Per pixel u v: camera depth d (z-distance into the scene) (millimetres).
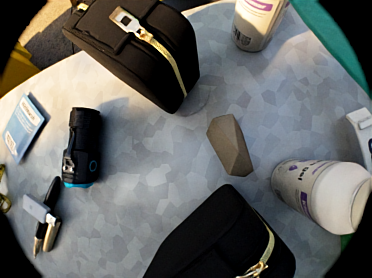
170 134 192
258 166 175
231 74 186
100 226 197
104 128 204
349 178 80
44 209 185
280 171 153
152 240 187
